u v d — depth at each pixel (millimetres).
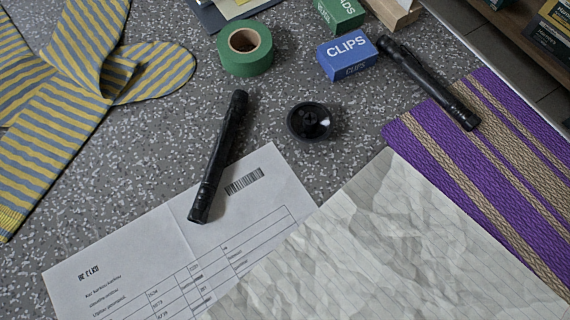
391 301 275
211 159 308
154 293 277
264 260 287
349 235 296
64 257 289
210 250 291
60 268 284
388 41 361
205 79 359
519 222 299
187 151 327
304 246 292
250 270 285
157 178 316
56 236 295
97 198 309
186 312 272
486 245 290
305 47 376
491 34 1573
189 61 365
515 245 291
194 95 351
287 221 301
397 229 298
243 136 333
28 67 353
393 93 353
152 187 313
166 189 312
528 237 294
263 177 316
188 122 339
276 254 289
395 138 330
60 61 343
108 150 327
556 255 288
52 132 331
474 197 308
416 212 304
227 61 345
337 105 347
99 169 319
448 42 379
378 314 272
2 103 334
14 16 391
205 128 337
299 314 271
